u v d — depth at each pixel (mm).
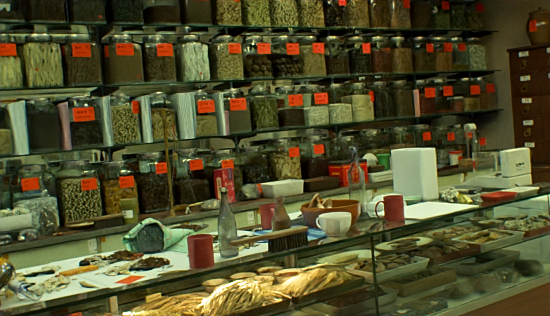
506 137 5642
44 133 3412
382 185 4428
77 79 3511
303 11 4436
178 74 3961
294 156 4373
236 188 4120
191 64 3919
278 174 4328
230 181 3878
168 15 3822
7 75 3314
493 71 5686
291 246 2150
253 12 4182
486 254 3337
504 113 5635
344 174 4289
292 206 4007
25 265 3093
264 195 4097
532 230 2923
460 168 4910
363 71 4720
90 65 3550
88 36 3581
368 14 4826
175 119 3870
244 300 2086
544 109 4983
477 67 5473
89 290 1809
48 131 3424
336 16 4592
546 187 2994
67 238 3194
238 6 4117
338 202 2676
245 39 4221
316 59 4479
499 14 5577
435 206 2776
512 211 3552
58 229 3435
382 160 4568
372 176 4398
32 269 2174
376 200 3057
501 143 5691
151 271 1987
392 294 2743
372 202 2871
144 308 2174
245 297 2086
